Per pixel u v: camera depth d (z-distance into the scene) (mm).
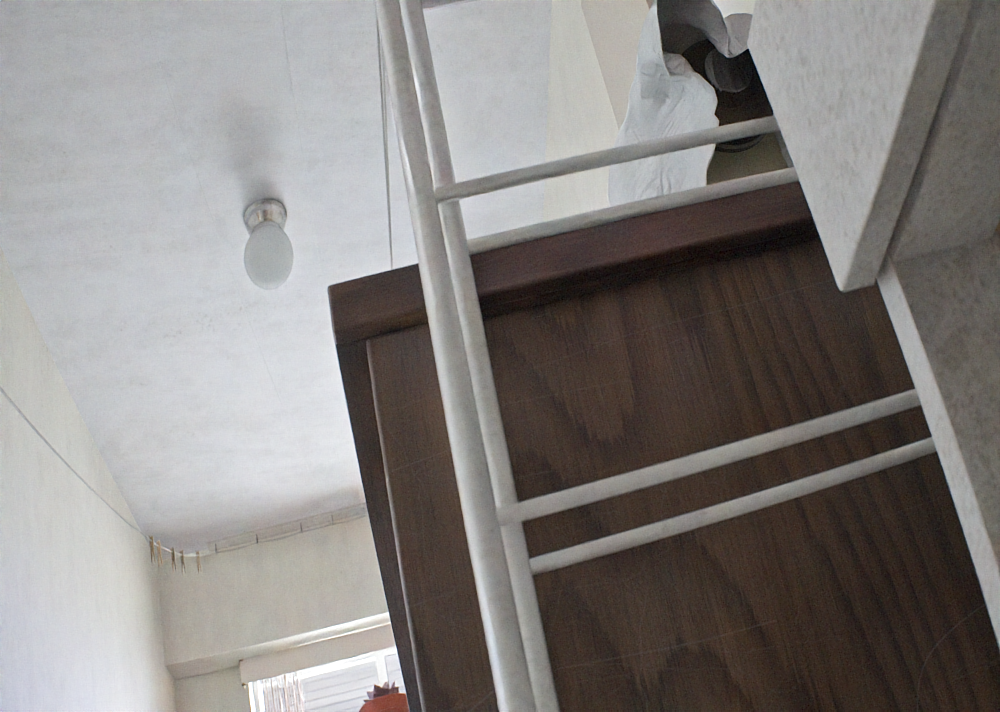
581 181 2877
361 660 4644
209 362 3625
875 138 419
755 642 603
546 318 692
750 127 596
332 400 3982
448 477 635
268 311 3519
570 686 591
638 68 885
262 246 3062
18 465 2867
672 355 682
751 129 596
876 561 624
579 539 629
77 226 2992
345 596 4466
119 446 3829
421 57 658
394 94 601
